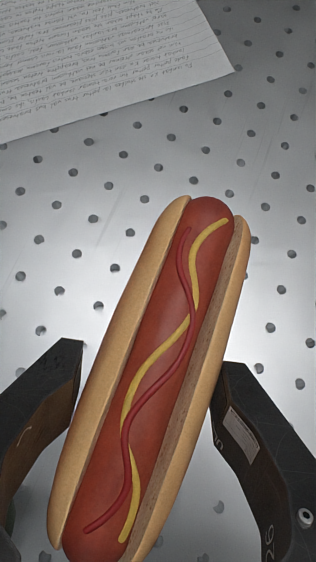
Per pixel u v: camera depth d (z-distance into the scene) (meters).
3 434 0.107
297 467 0.113
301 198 0.253
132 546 0.132
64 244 0.234
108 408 0.140
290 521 0.099
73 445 0.135
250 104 0.272
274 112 0.271
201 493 0.201
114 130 0.259
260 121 0.268
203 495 0.200
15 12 0.281
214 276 0.151
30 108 0.259
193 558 0.192
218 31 0.290
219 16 0.293
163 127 0.262
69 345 0.142
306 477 0.110
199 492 0.201
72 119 0.258
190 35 0.284
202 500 0.200
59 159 0.250
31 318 0.220
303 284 0.237
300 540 0.095
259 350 0.224
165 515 0.134
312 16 0.299
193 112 0.267
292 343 0.226
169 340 0.140
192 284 0.145
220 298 0.148
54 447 0.202
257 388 0.138
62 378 0.128
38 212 0.239
